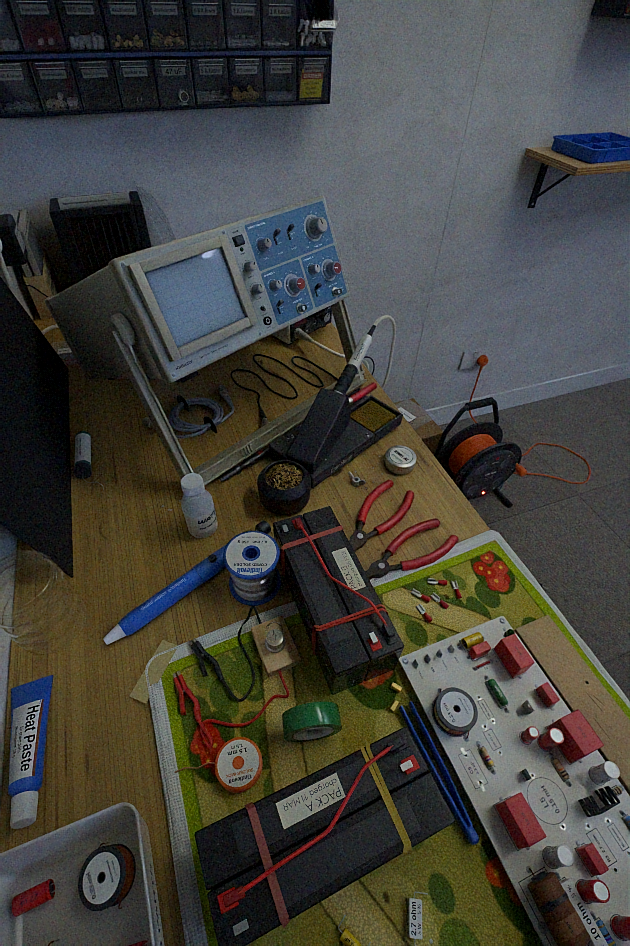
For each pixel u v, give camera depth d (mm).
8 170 866
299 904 305
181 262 512
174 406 751
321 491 635
